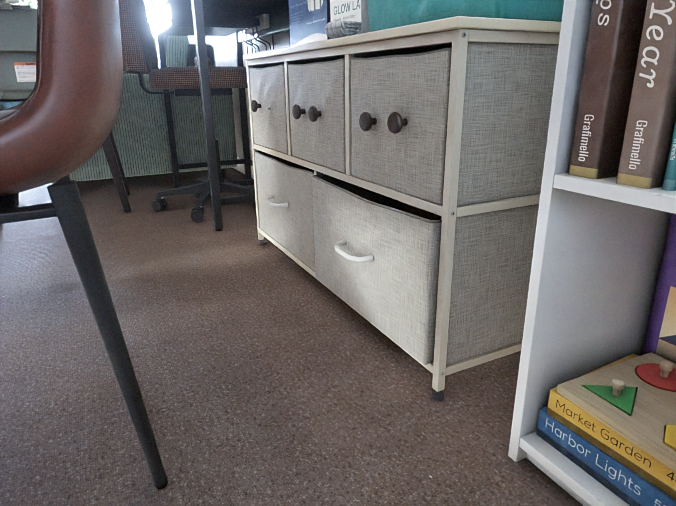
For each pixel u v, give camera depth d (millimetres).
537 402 698
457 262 794
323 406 847
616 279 700
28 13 1816
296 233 1352
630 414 597
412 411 831
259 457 734
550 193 588
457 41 672
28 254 1631
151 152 2573
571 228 623
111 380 930
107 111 557
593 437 620
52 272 1471
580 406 629
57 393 893
